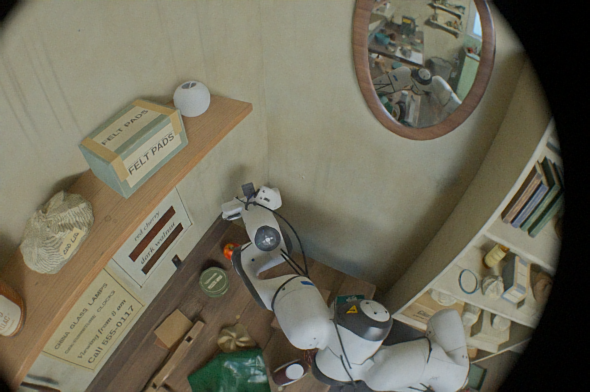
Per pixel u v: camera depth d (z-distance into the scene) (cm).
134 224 41.0
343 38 71.7
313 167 120.2
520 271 70.6
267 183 142.8
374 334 42.3
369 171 104.4
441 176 85.2
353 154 103.1
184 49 59.8
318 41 77.0
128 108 47.8
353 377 45.2
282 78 95.3
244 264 76.2
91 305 61.2
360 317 44.4
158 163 46.7
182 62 61.3
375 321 43.0
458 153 74.8
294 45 82.5
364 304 46.9
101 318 65.9
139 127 42.8
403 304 108.4
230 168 103.8
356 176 110.1
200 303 95.4
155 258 80.7
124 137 41.5
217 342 85.7
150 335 87.3
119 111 51.7
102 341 68.3
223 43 71.0
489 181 60.4
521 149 41.9
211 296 96.1
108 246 37.7
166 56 56.1
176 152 49.6
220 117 56.3
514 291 68.5
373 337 42.4
